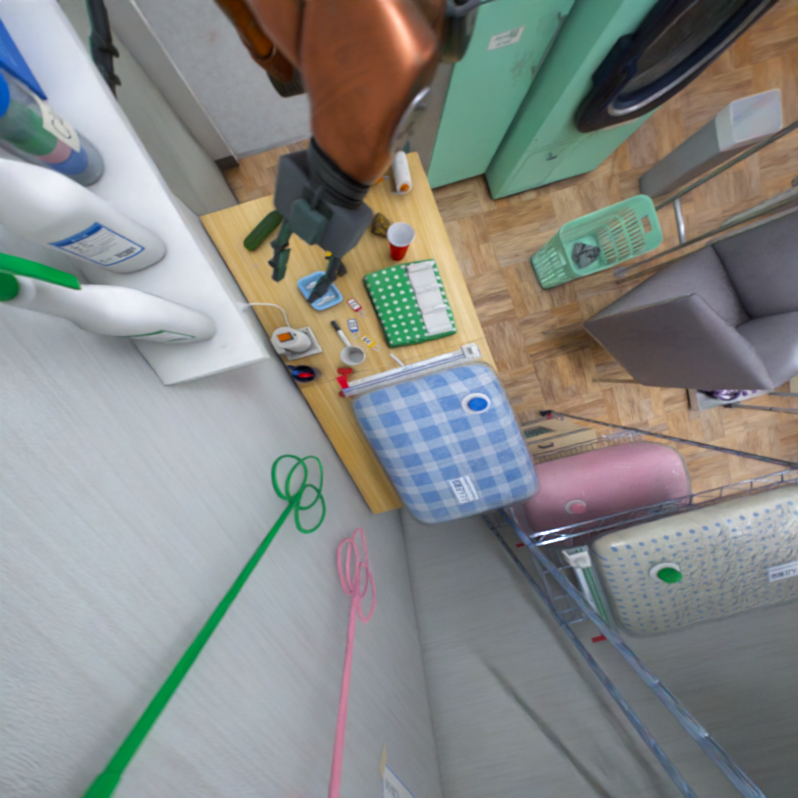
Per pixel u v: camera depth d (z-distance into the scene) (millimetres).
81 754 145
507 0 623
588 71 754
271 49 421
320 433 803
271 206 660
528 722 555
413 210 675
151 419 282
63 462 196
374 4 117
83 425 219
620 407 1628
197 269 288
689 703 521
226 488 337
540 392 1581
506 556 994
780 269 888
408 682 574
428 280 678
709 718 496
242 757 216
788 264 869
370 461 852
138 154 260
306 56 136
